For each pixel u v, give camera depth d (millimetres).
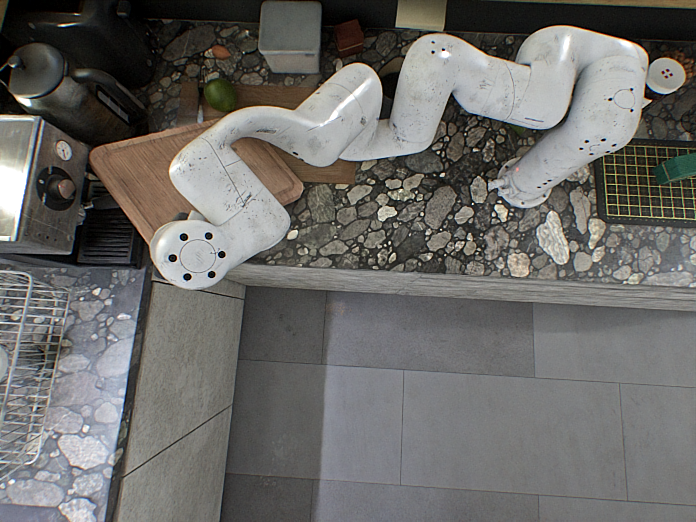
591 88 540
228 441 1570
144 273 795
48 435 735
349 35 831
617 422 1567
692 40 881
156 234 413
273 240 401
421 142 588
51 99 642
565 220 806
